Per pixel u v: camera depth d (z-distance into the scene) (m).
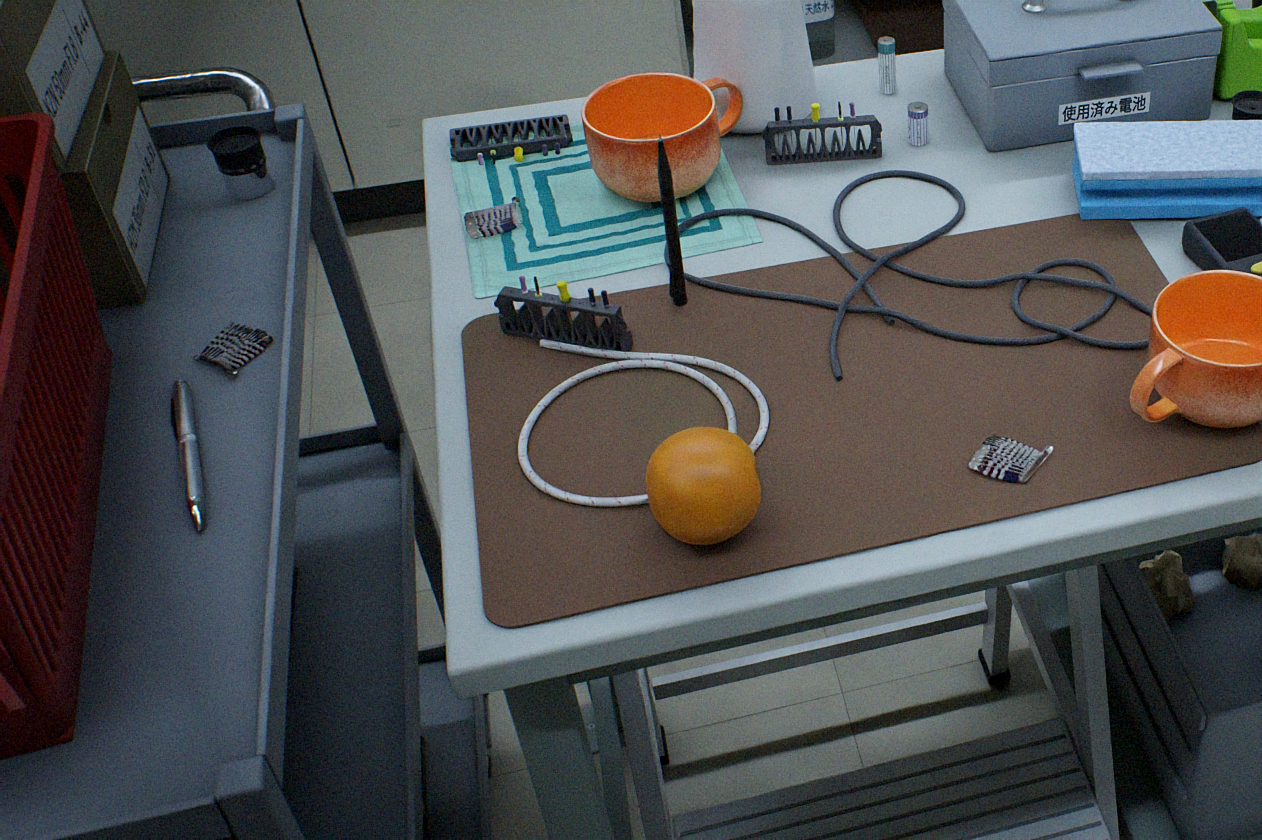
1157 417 0.992
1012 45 1.229
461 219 1.180
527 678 0.879
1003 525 0.954
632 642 0.887
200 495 0.915
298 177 1.151
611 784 1.529
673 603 0.899
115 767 0.782
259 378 1.007
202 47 2.200
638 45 2.407
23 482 0.772
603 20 2.363
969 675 1.853
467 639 0.875
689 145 1.160
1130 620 1.497
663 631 0.889
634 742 1.292
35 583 0.765
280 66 2.252
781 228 1.184
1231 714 1.325
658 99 1.230
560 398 1.027
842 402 1.032
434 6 2.268
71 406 0.895
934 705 1.819
